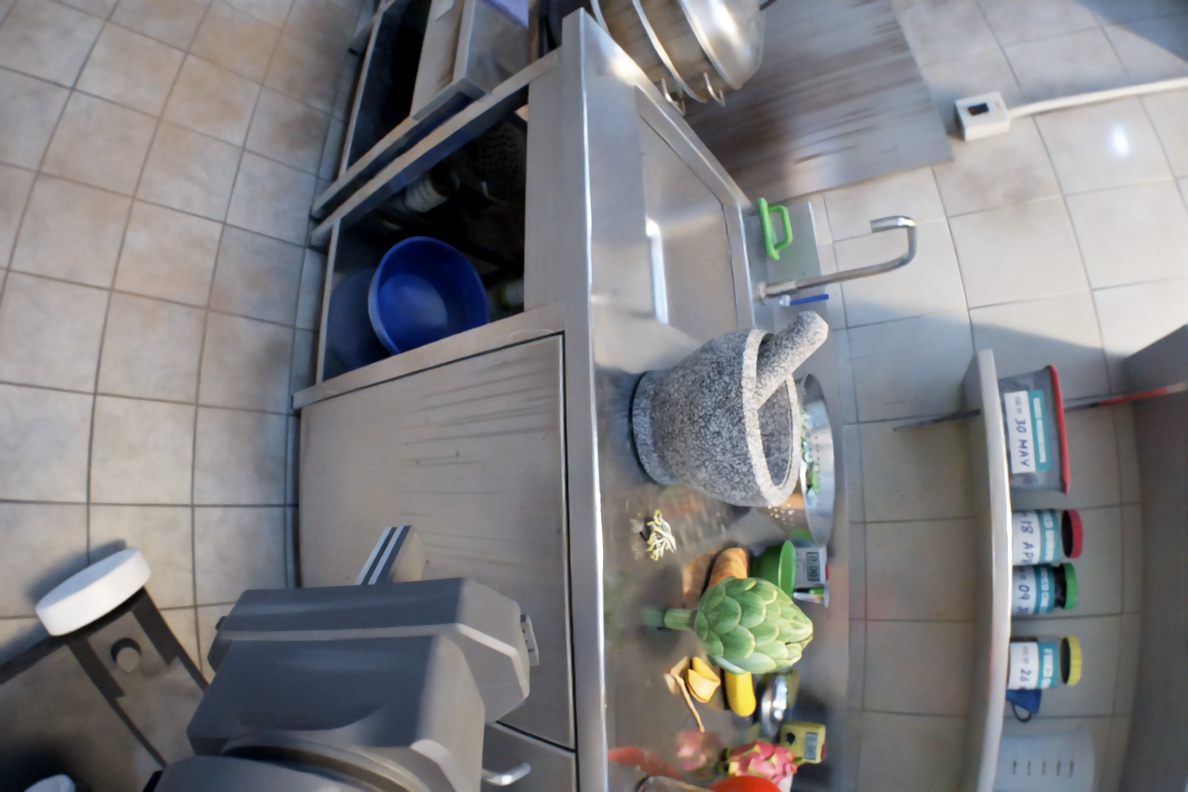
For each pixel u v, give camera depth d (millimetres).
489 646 144
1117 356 635
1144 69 568
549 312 539
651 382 508
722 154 1143
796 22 1038
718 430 417
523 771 451
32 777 366
